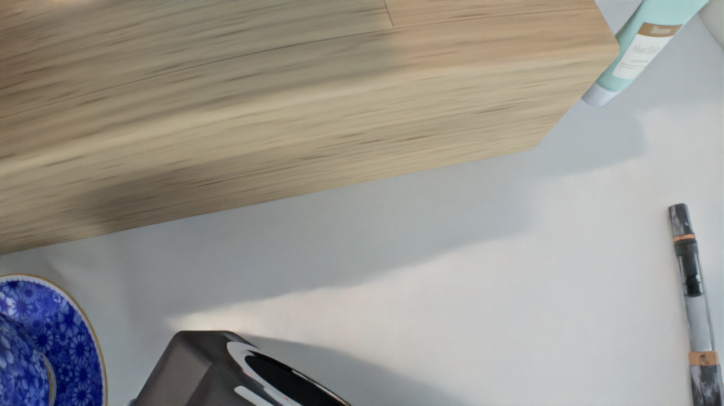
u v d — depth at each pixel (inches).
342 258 7.71
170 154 5.29
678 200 8.08
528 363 7.06
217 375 4.15
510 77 5.26
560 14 5.24
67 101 4.78
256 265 7.65
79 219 6.65
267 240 7.81
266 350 7.15
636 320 7.27
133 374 6.94
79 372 6.50
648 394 6.80
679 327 7.20
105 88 4.83
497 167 8.30
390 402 6.87
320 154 6.38
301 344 7.19
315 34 5.06
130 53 5.01
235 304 7.41
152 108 4.73
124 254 7.68
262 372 6.26
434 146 7.04
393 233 7.86
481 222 7.93
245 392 4.07
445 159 7.76
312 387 6.47
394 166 7.55
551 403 6.81
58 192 5.50
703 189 8.17
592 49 5.08
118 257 7.66
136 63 4.95
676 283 7.49
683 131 8.65
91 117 4.70
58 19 5.25
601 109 8.79
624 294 7.44
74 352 6.60
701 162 8.39
